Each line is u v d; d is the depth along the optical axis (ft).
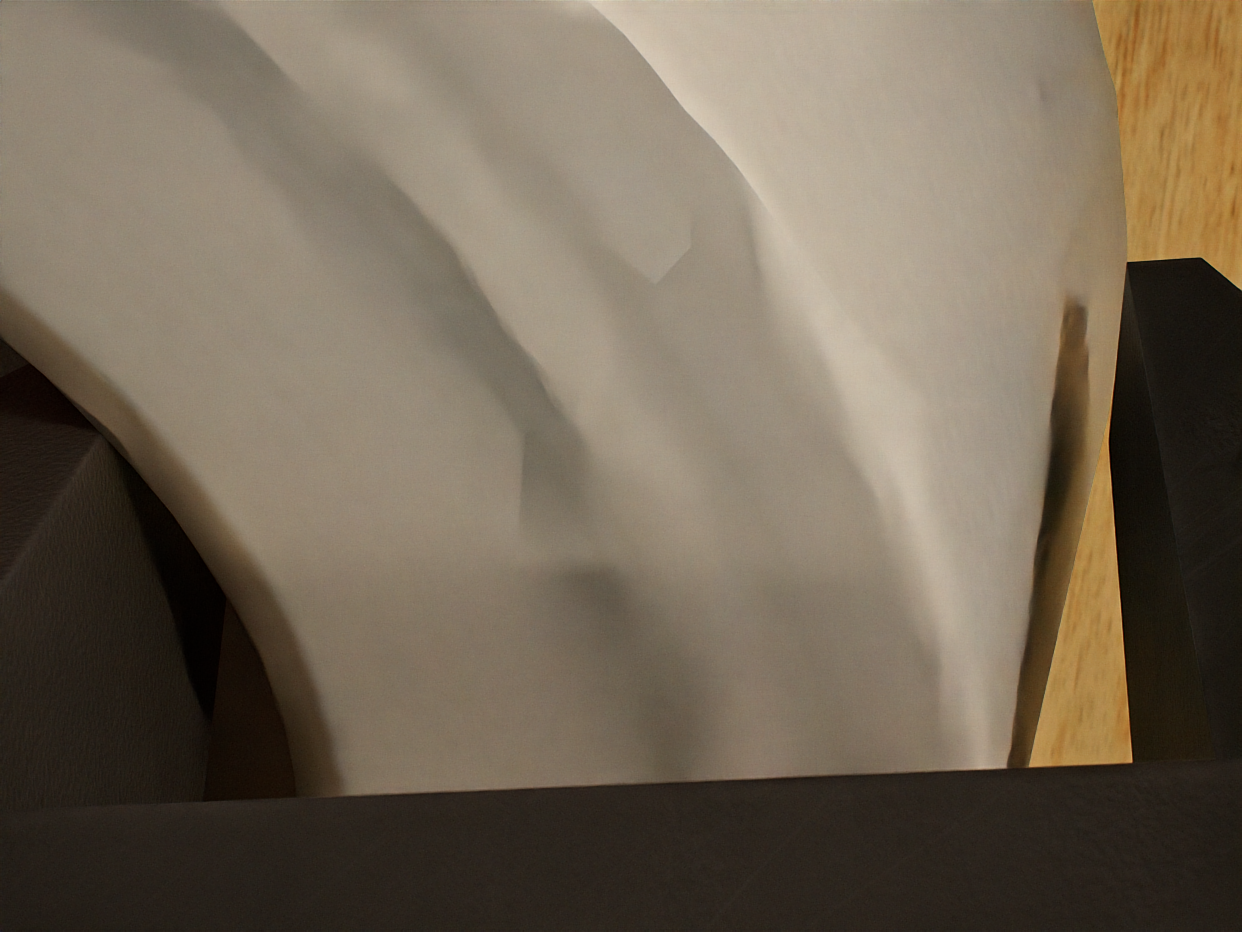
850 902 0.247
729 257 0.320
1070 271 0.432
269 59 0.321
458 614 0.384
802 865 0.251
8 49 0.337
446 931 0.250
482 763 0.407
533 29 0.307
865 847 0.251
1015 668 0.388
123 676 0.388
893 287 0.343
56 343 0.373
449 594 0.382
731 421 0.337
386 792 0.420
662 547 0.357
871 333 0.333
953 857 0.249
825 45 0.343
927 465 0.343
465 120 0.320
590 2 0.302
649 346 0.335
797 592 0.355
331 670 0.403
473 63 0.312
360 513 0.376
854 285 0.331
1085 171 0.447
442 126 0.321
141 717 0.397
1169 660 0.387
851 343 0.329
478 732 0.402
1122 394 0.429
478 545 0.373
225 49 0.323
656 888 0.251
